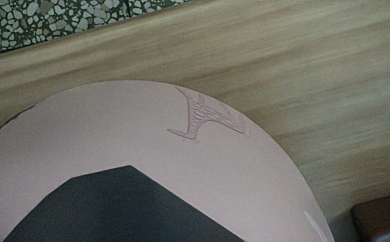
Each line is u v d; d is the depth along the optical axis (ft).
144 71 0.666
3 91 0.669
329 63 0.664
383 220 0.622
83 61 0.665
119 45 0.662
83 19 3.338
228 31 0.660
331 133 0.673
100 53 0.664
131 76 0.666
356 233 0.686
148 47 0.663
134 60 0.664
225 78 0.666
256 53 0.663
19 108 0.671
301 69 0.665
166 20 0.661
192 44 0.662
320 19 0.658
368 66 0.664
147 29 0.661
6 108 0.671
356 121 0.671
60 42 0.670
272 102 0.669
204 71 0.665
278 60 0.664
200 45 0.662
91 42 0.664
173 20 0.660
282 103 0.669
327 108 0.670
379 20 0.658
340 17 0.658
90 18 3.338
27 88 0.668
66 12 3.334
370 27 0.659
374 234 0.607
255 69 0.665
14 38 3.352
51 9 3.333
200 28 0.660
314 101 0.669
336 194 0.681
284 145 0.675
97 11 3.333
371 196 0.681
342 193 0.681
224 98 0.669
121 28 0.664
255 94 0.668
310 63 0.664
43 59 0.665
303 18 0.658
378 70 0.665
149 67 0.665
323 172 0.678
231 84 0.667
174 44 0.662
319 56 0.663
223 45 0.662
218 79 0.666
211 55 0.663
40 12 3.335
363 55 0.663
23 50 0.680
